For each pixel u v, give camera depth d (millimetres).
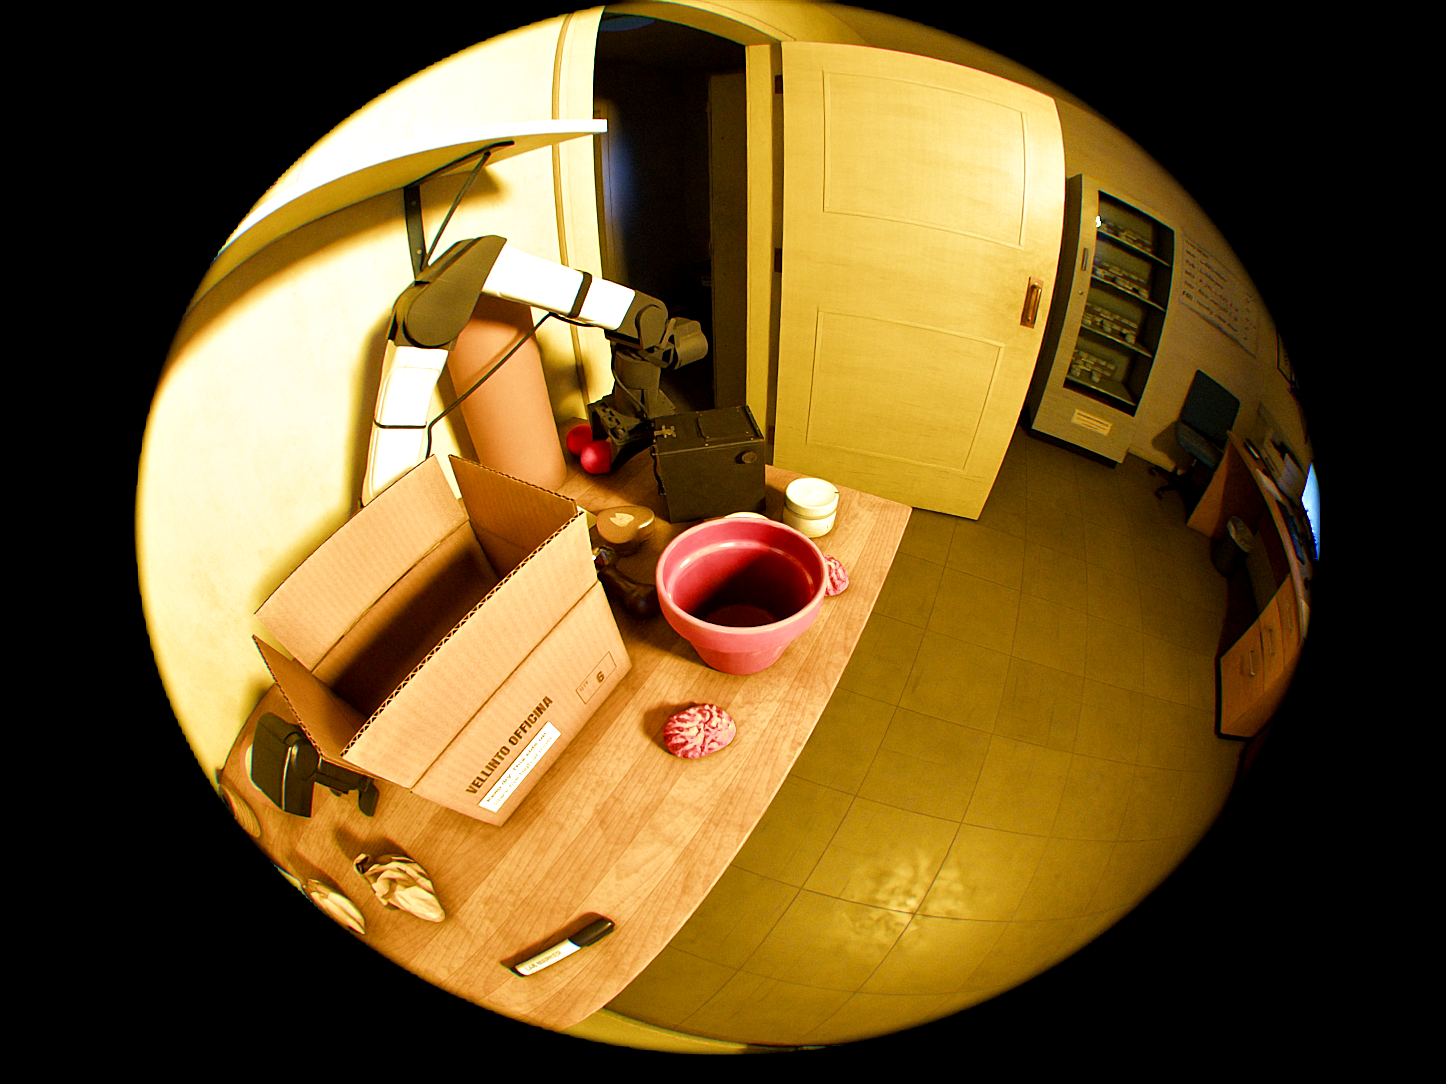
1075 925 512
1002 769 1083
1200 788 725
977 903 746
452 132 206
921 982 537
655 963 677
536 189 539
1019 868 805
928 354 1467
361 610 324
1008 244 1066
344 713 260
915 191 1052
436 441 619
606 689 436
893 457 1814
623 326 501
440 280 310
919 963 610
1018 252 1074
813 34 747
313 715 196
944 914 742
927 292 1305
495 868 289
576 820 342
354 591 315
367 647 336
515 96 360
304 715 182
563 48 307
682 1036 385
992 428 1577
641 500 673
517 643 292
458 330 354
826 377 1663
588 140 535
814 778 1135
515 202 523
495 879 279
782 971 655
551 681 347
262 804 234
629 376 576
